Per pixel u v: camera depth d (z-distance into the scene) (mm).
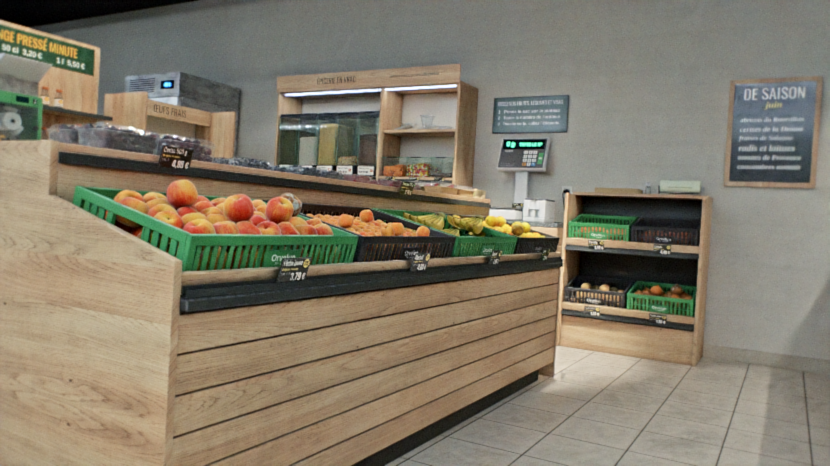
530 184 5081
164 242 1380
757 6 4328
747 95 4327
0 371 1595
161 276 1317
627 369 3915
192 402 1367
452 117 5399
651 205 4616
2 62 3934
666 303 4195
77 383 1446
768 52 4292
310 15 6178
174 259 1310
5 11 7753
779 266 4241
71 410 1455
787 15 4242
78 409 1442
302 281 1620
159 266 1320
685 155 4532
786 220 4226
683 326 4124
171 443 1318
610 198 4757
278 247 1641
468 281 2517
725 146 4409
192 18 6964
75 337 1452
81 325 1442
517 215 4736
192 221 1439
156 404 1318
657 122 4626
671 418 2938
